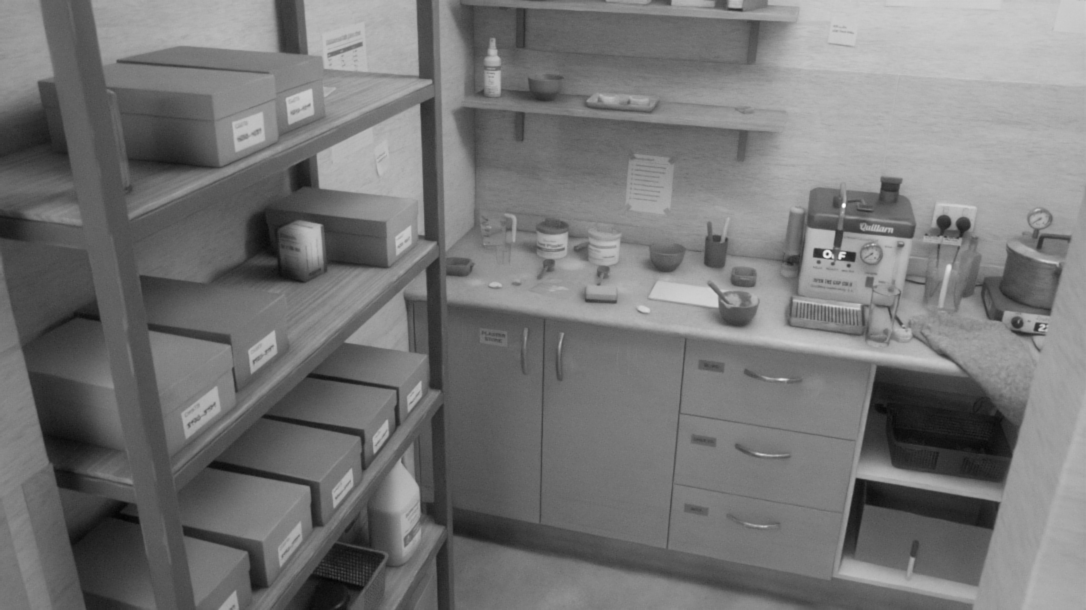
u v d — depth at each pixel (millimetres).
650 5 2581
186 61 1372
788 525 2620
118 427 1178
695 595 2779
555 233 2853
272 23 1834
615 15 2791
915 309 2593
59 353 1233
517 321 2606
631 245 3024
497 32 2912
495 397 2727
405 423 1950
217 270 1762
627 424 2637
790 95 2735
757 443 2546
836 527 2579
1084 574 659
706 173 2895
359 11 2178
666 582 2829
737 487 2617
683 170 2912
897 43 2607
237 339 1315
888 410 2655
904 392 2937
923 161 2704
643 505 2730
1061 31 2484
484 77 2831
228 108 1194
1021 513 717
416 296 2641
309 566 1553
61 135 1241
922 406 2680
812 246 2563
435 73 1802
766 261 2915
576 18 2827
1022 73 2549
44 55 1298
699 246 2978
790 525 2618
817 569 2649
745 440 2552
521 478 2815
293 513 1527
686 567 2870
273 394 1367
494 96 2839
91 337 1279
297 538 1556
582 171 3006
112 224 992
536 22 2865
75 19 906
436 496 2210
